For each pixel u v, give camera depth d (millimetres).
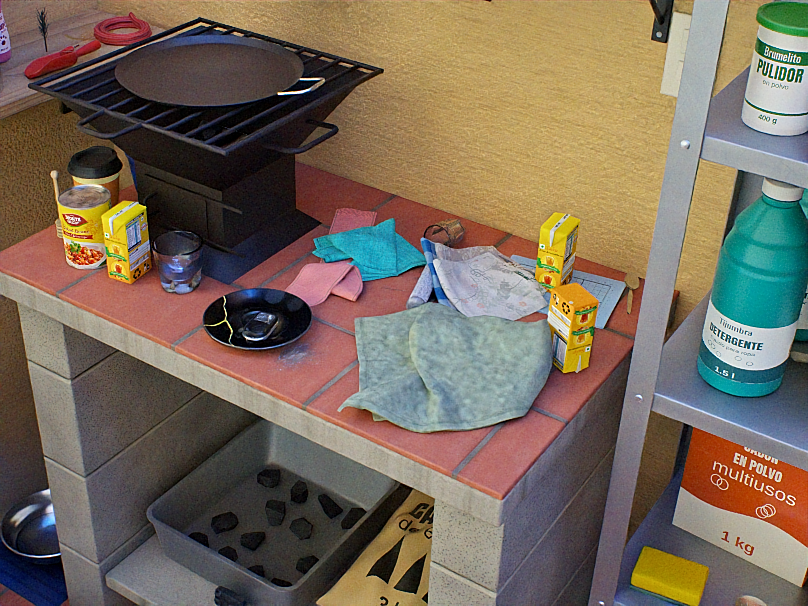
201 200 1664
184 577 2032
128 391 1921
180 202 1692
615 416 1662
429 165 1865
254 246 1731
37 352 1807
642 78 1590
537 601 1630
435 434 1404
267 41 1805
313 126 1724
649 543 1681
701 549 1675
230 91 1613
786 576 1626
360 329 1563
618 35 1582
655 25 1541
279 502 2165
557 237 1622
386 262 1721
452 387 1451
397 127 1867
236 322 1575
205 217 1676
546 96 1688
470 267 1708
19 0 1975
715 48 1155
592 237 1752
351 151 1945
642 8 1545
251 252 1723
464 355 1483
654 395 1393
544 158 1737
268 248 1747
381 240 1747
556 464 1490
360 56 1845
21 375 2274
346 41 1847
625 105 1623
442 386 1448
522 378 1453
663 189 1258
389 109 1860
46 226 2201
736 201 1568
